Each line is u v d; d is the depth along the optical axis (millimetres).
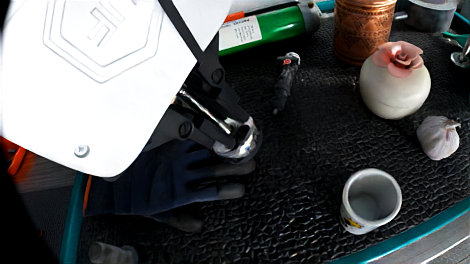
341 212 183
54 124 52
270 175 252
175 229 216
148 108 79
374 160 246
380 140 262
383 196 185
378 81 243
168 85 84
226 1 98
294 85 344
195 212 229
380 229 193
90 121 61
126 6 63
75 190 237
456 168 218
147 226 219
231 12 468
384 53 249
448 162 225
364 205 203
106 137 67
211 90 131
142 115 77
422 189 212
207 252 198
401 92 229
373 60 244
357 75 342
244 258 192
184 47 86
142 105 76
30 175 369
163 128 103
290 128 293
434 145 213
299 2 422
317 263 182
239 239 206
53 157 54
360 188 199
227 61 405
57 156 54
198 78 127
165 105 85
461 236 195
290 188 238
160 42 76
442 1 405
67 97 54
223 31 375
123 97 69
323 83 339
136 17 67
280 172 253
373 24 296
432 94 296
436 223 187
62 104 53
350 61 354
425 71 242
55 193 334
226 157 159
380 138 264
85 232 212
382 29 305
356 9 289
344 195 167
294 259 187
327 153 262
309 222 210
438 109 277
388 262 197
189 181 235
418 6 380
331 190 230
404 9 414
